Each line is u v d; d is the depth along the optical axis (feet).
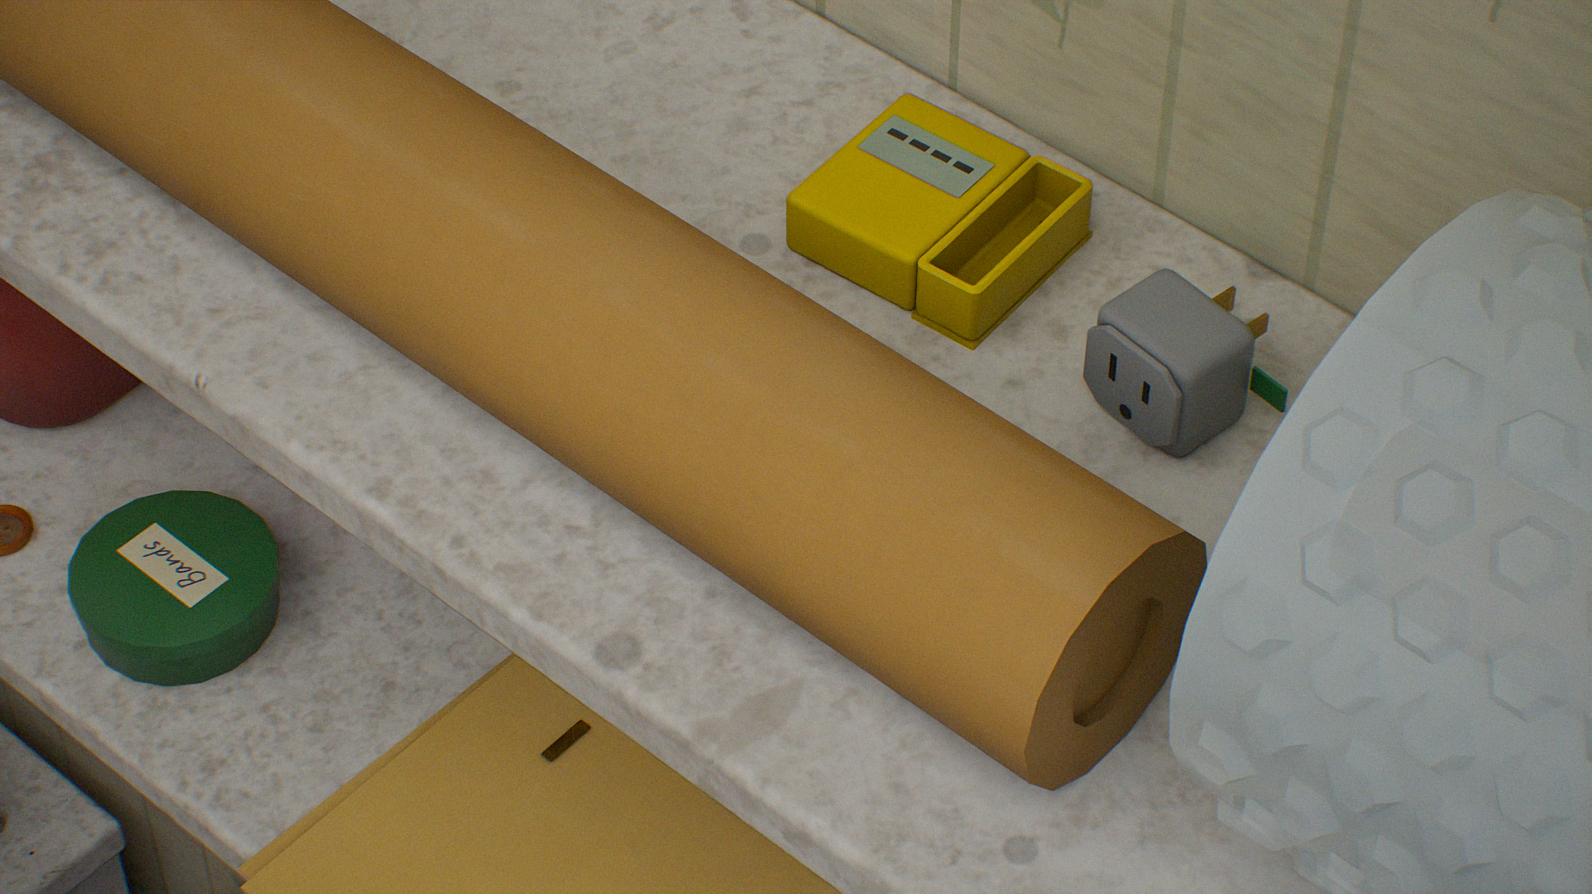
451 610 3.658
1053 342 2.842
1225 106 2.850
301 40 2.778
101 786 6.180
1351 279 2.863
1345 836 2.168
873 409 2.460
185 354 2.831
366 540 2.739
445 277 2.636
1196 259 2.918
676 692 2.558
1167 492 2.713
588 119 3.058
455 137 2.687
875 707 2.547
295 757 3.507
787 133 3.043
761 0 3.187
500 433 2.762
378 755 3.509
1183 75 2.866
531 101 3.077
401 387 2.802
